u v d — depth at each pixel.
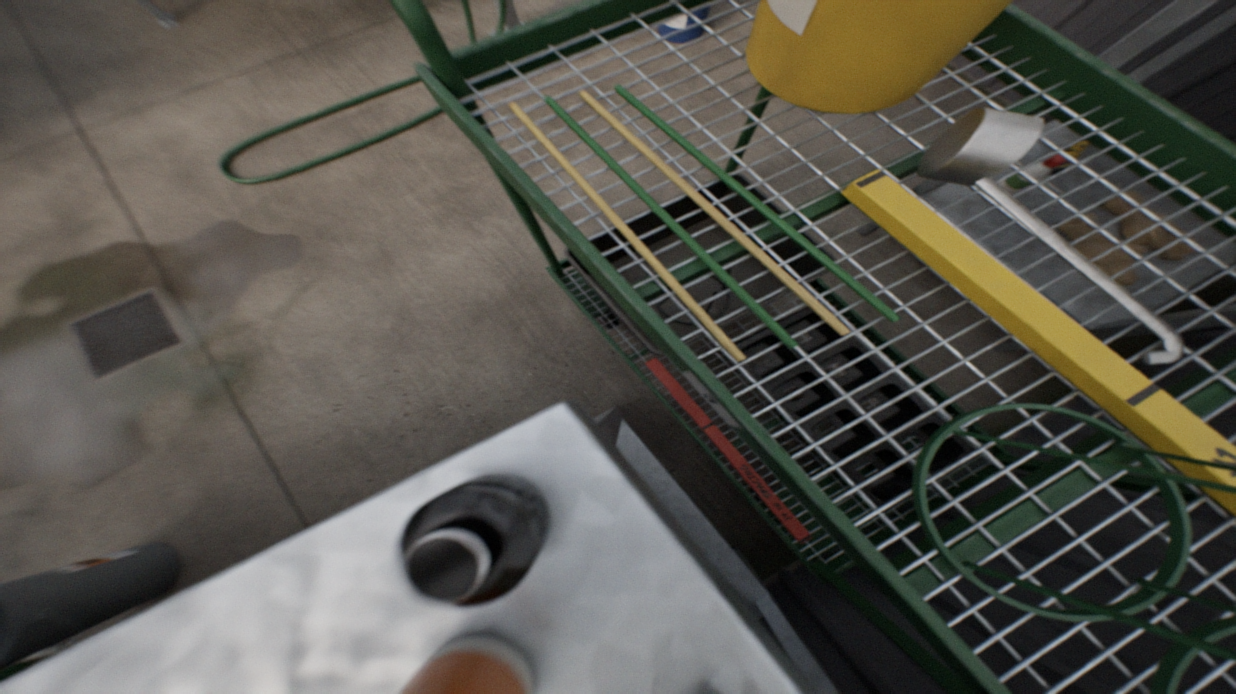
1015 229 0.891
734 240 0.300
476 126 0.309
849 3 0.244
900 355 0.786
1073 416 0.257
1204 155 0.306
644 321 0.273
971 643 0.564
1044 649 0.225
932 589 0.240
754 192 0.742
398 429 1.016
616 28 0.377
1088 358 0.252
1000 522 0.250
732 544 0.933
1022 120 0.252
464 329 1.089
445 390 1.043
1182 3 0.479
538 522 0.122
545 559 0.134
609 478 0.141
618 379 1.045
